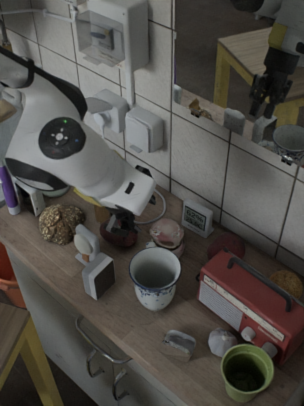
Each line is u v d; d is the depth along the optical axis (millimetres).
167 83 1109
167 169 1283
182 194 1296
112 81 1253
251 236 1182
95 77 1294
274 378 955
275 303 941
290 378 952
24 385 1811
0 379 975
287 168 987
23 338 1051
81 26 1219
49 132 755
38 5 1302
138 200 833
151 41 1073
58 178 803
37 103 835
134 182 842
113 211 919
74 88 850
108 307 1095
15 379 1829
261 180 1058
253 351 923
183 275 1140
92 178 785
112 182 825
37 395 1782
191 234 1221
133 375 1208
